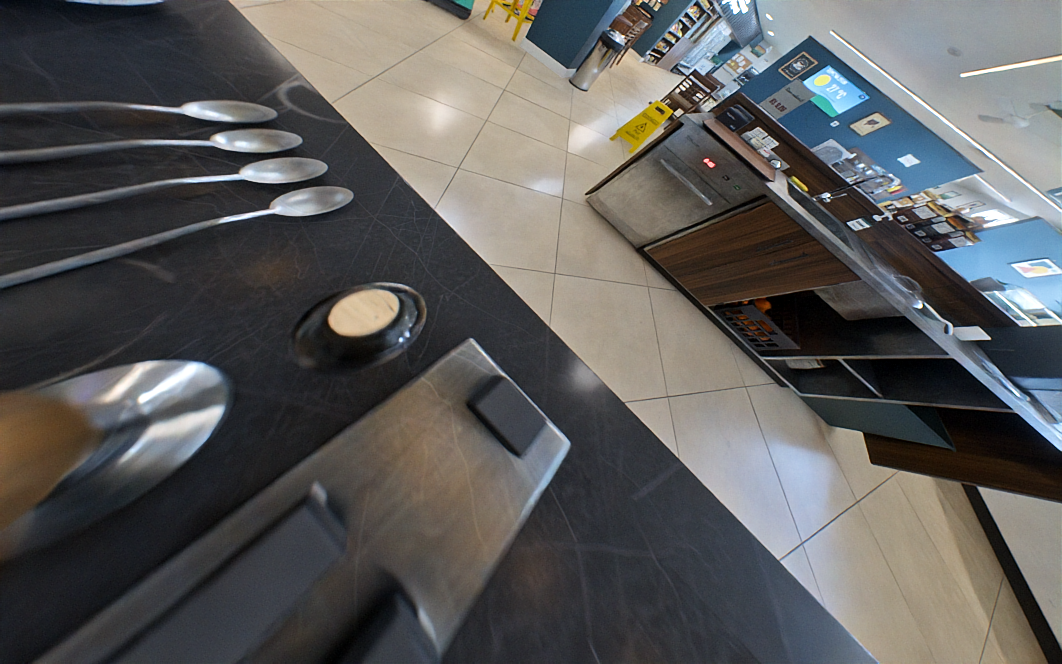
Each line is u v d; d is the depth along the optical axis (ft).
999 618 4.297
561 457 0.479
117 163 0.436
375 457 0.370
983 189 22.719
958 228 4.030
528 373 0.556
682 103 11.344
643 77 17.459
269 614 0.240
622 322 4.104
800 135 15.927
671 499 0.546
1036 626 4.506
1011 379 3.493
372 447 0.374
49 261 0.347
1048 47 7.058
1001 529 5.387
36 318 0.318
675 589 0.463
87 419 0.205
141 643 0.210
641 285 4.859
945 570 4.342
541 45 9.050
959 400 3.481
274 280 0.445
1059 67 7.340
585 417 0.559
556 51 9.009
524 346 0.585
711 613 0.467
